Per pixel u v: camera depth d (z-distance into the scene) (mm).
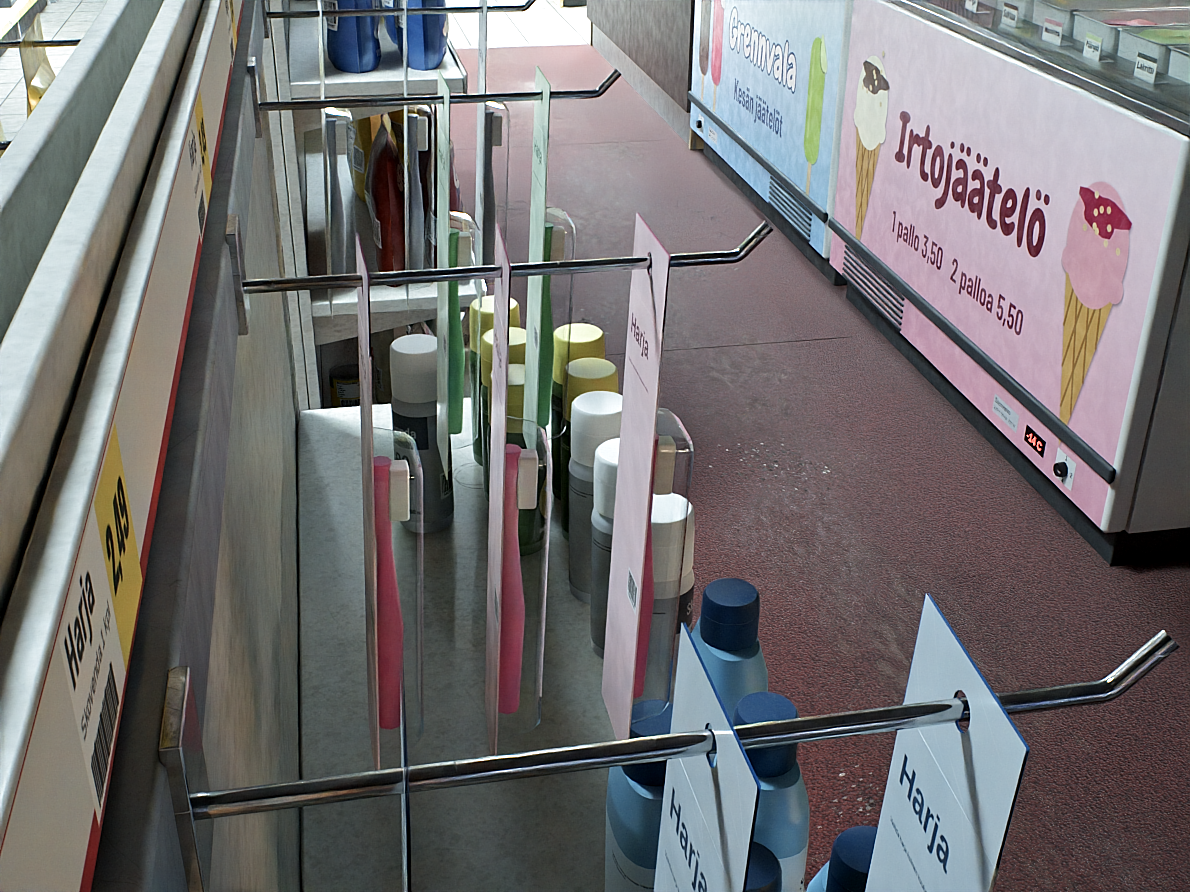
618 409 983
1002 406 2850
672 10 5200
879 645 2357
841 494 2828
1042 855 1916
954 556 2616
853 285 3606
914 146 3170
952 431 3090
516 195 4652
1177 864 1903
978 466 2942
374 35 2240
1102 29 2922
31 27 970
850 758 2095
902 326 3324
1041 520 2740
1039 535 2688
